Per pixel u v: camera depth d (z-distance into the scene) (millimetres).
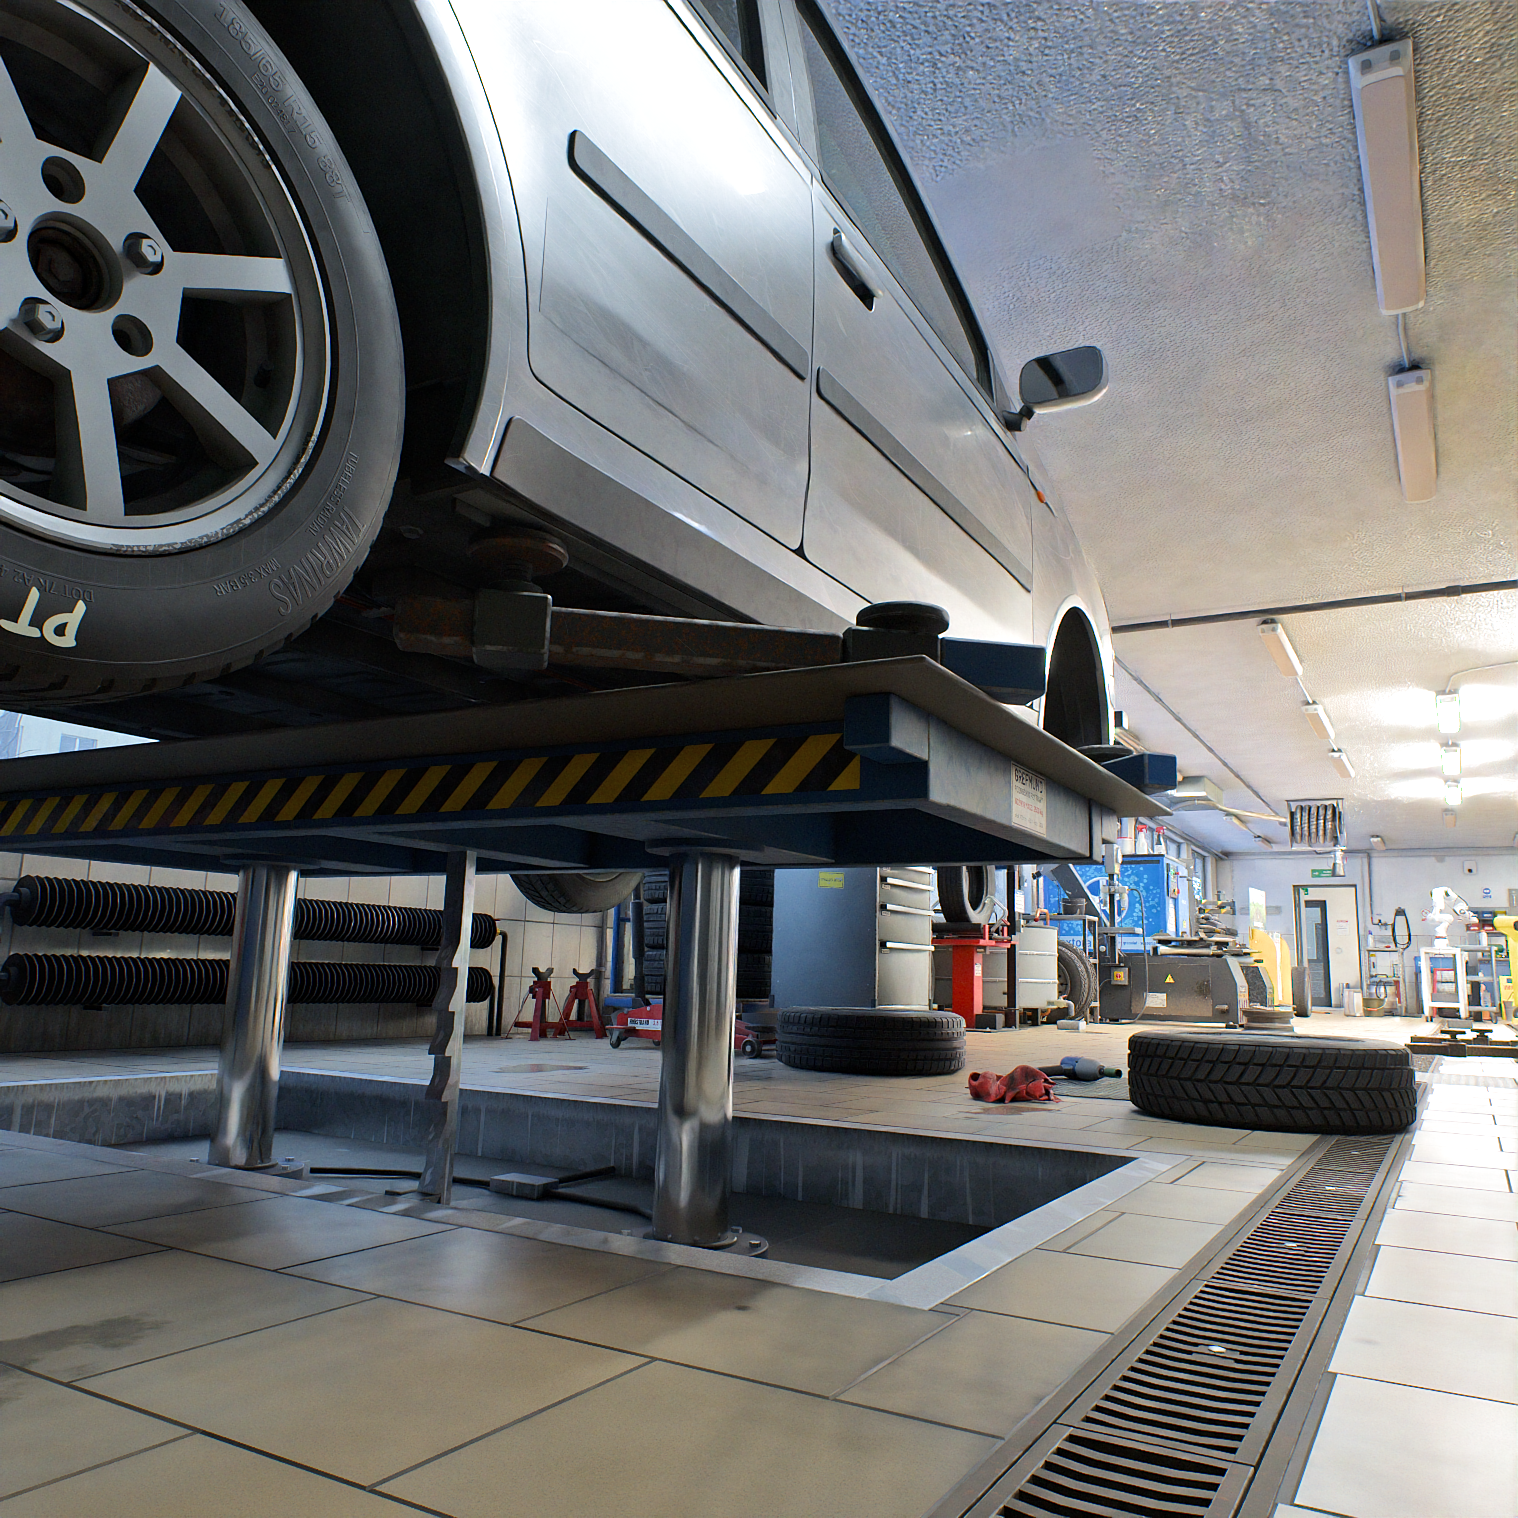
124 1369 847
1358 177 3468
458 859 2262
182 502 933
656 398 1410
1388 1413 840
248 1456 706
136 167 880
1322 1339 1015
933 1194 2240
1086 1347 971
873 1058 3605
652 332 1404
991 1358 935
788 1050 3757
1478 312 4132
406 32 1102
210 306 1025
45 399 850
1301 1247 1384
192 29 912
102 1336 919
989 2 2890
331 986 4228
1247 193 3553
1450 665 8551
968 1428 787
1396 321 4203
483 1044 4446
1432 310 4129
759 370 1625
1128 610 7535
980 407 2456
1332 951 23430
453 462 1138
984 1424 795
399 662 2284
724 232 1563
